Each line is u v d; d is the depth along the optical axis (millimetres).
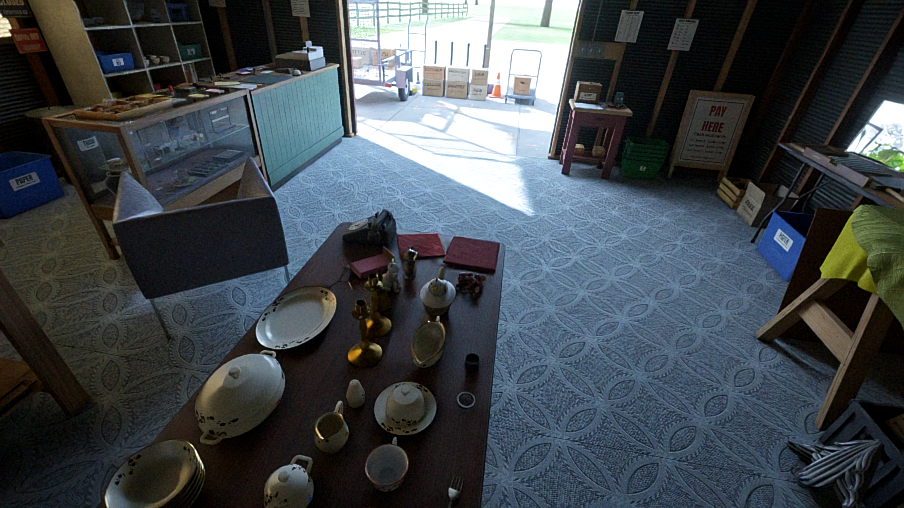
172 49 4356
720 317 2557
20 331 1506
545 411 1896
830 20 3586
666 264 3060
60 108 3470
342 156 4687
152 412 1783
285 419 977
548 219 3595
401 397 971
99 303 2359
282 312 1289
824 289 2004
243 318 2317
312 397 1034
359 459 903
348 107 5112
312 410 1002
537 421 1849
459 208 3687
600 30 4262
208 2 4785
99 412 1769
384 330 1242
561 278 2828
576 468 1670
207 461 881
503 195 3988
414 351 1153
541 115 6950
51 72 3679
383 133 5550
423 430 972
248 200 2002
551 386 2022
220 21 4792
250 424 908
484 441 956
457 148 5157
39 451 1611
